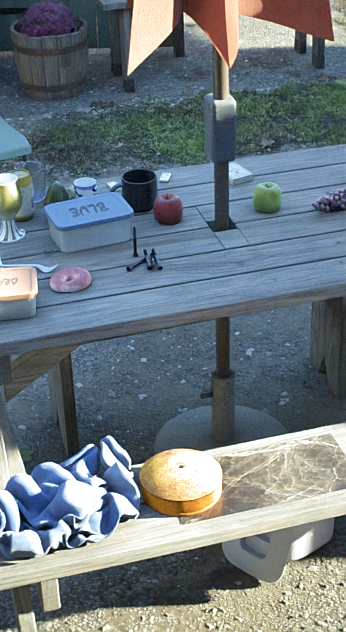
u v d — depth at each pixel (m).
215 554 3.128
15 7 6.324
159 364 3.891
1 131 4.427
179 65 6.267
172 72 6.170
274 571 3.004
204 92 5.915
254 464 2.753
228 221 3.057
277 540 2.988
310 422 3.606
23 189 3.061
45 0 6.298
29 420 3.647
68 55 5.761
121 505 2.541
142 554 2.536
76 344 3.005
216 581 3.043
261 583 3.033
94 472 2.676
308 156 3.421
